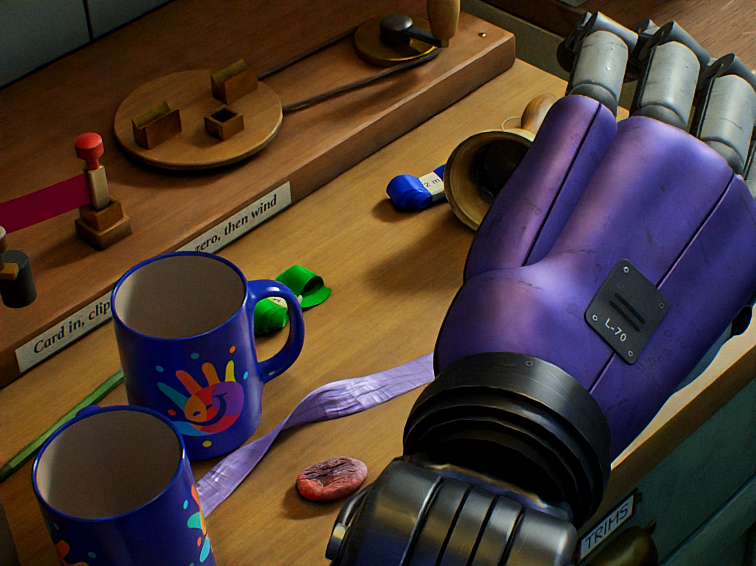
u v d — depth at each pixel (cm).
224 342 94.6
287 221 117.3
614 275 74.7
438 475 66.4
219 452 99.4
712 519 120.3
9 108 129.7
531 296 72.7
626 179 76.2
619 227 75.4
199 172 117.2
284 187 116.8
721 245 78.0
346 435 100.8
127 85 126.2
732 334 83.5
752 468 121.7
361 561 63.1
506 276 73.4
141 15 141.0
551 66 143.9
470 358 71.6
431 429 70.4
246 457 99.3
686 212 77.0
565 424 68.7
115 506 93.3
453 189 114.7
